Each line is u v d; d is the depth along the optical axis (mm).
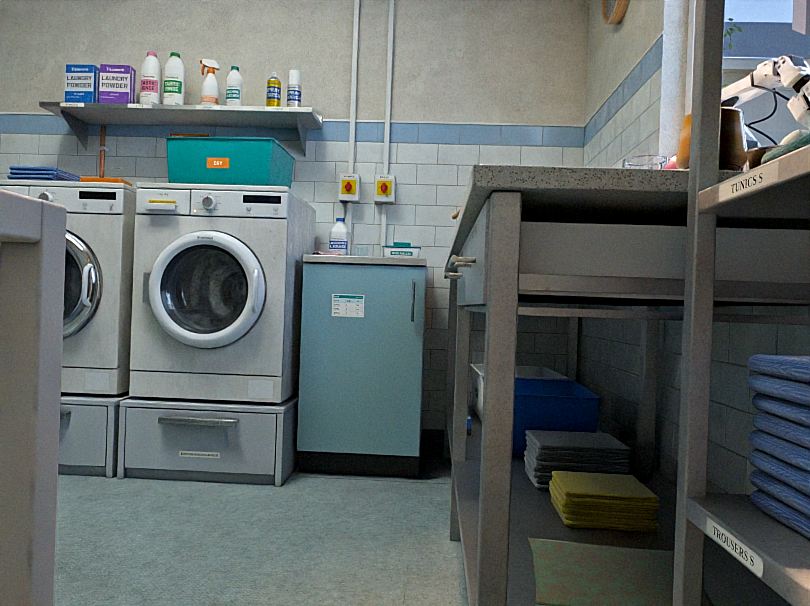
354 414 2457
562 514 1335
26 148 3054
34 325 343
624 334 2207
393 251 2748
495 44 2946
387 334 2450
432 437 2963
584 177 806
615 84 2437
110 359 2397
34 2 3050
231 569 1594
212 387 2360
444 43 2957
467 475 1681
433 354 2963
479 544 841
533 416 1896
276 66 2995
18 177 2480
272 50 2996
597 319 2576
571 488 1335
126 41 3029
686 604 698
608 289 875
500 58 2945
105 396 2442
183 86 2878
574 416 1886
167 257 2318
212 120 2905
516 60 2942
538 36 2937
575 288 877
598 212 989
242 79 3003
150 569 1577
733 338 1410
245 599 1437
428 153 2962
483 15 2948
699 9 706
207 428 2329
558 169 807
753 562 550
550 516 1370
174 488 2253
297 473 2509
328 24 2983
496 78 2946
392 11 2942
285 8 2992
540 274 879
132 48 3028
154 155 3024
